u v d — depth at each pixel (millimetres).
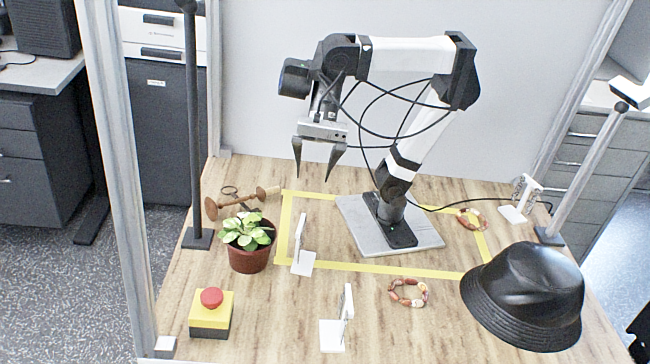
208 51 1126
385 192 1078
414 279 1024
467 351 914
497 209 1285
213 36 1112
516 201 1326
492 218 1251
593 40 1135
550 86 1212
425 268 1074
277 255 1046
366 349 888
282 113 1257
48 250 1937
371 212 1180
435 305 993
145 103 1852
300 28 1124
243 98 1232
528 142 1310
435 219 1217
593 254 2364
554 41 1143
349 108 1248
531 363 912
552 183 1749
